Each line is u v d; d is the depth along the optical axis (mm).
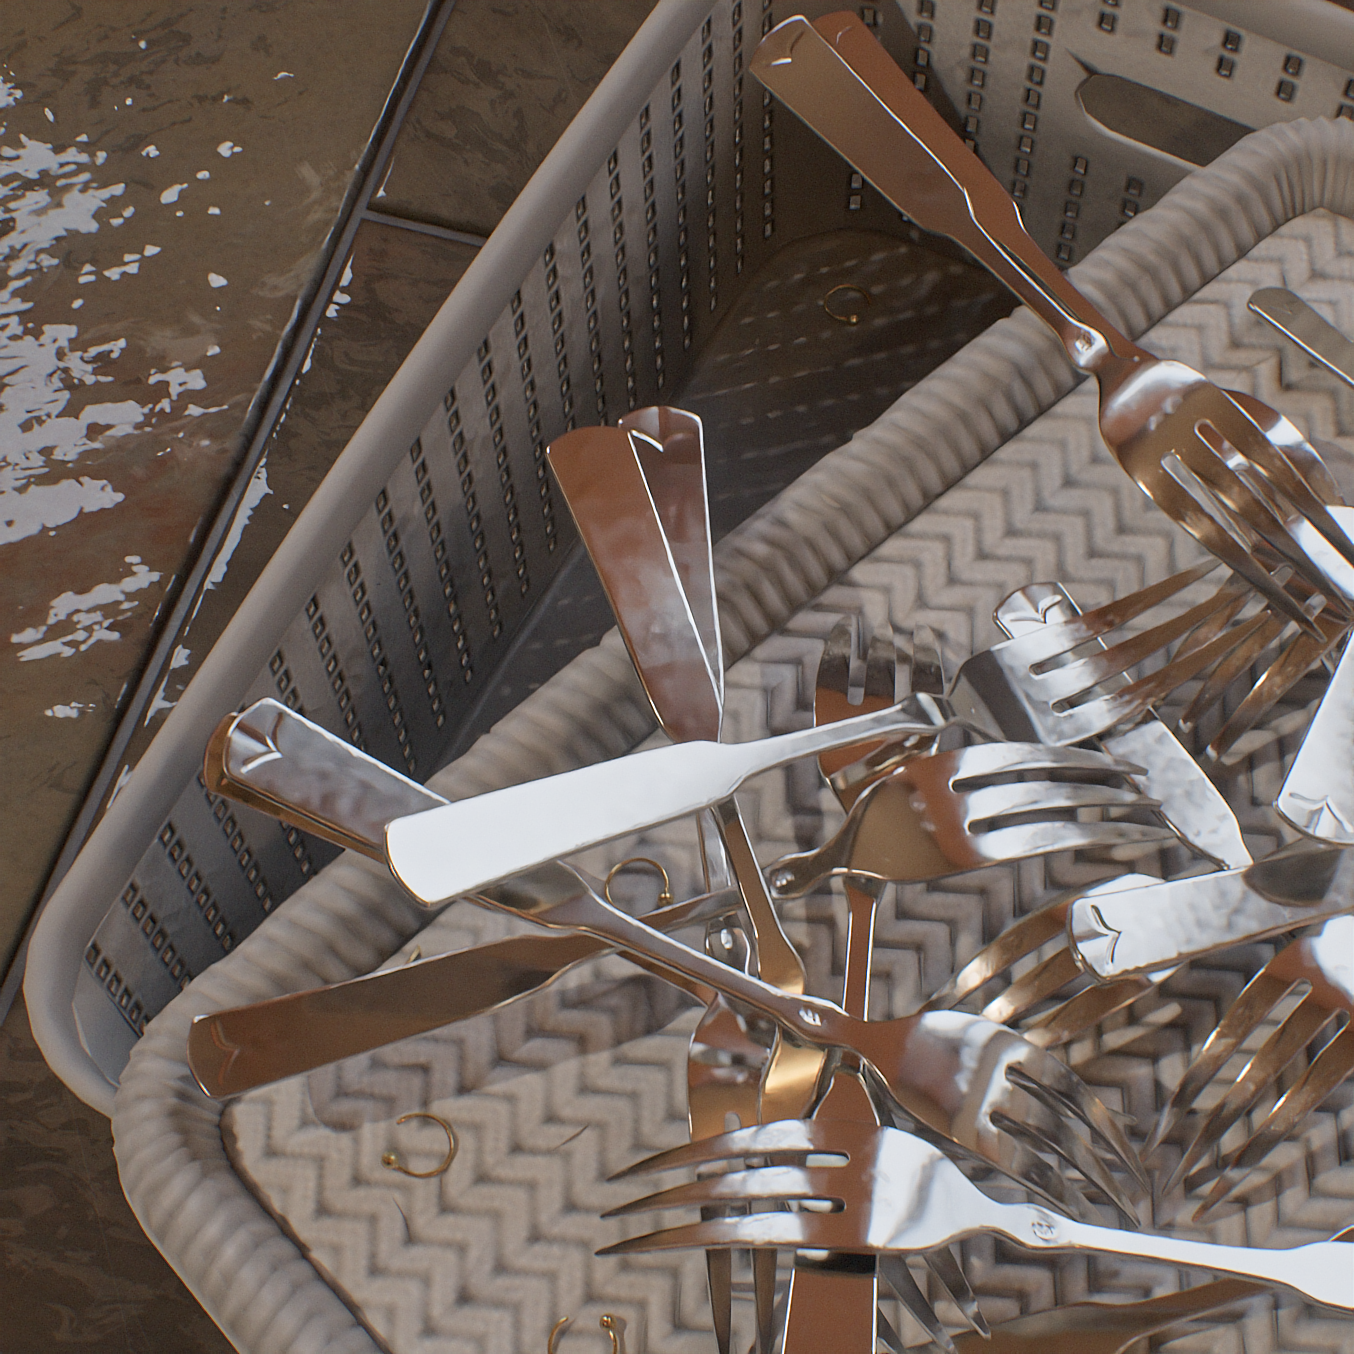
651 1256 560
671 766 534
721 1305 541
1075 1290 556
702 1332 553
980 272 838
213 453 824
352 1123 572
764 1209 539
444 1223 563
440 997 557
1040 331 642
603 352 757
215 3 900
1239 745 609
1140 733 596
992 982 585
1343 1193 565
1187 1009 581
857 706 576
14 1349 707
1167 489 589
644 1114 573
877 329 831
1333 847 575
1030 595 611
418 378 658
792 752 547
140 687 794
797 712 613
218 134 877
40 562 809
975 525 634
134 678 793
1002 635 622
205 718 622
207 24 896
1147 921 565
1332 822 561
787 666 618
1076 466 640
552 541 786
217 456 823
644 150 723
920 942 589
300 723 529
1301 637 593
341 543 649
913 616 624
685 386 822
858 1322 506
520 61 889
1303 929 571
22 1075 739
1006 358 638
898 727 562
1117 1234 524
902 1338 552
